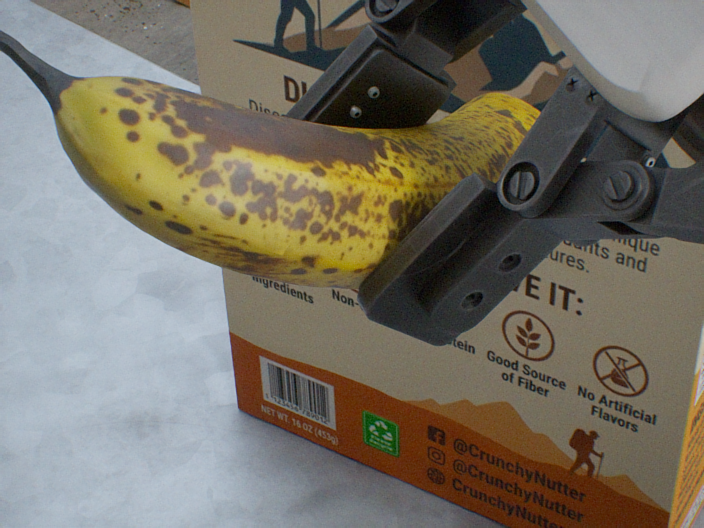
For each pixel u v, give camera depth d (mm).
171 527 680
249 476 699
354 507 685
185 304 775
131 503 690
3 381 743
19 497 694
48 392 737
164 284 785
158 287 784
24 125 877
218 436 715
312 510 685
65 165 852
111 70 910
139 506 689
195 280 787
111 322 768
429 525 677
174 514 685
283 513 684
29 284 788
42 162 854
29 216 824
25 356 754
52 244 808
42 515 687
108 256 801
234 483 696
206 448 711
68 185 840
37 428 722
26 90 899
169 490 695
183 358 750
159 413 726
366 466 701
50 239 811
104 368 747
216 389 735
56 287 786
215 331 762
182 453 709
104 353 754
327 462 703
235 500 690
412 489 691
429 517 680
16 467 706
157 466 704
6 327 768
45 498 693
